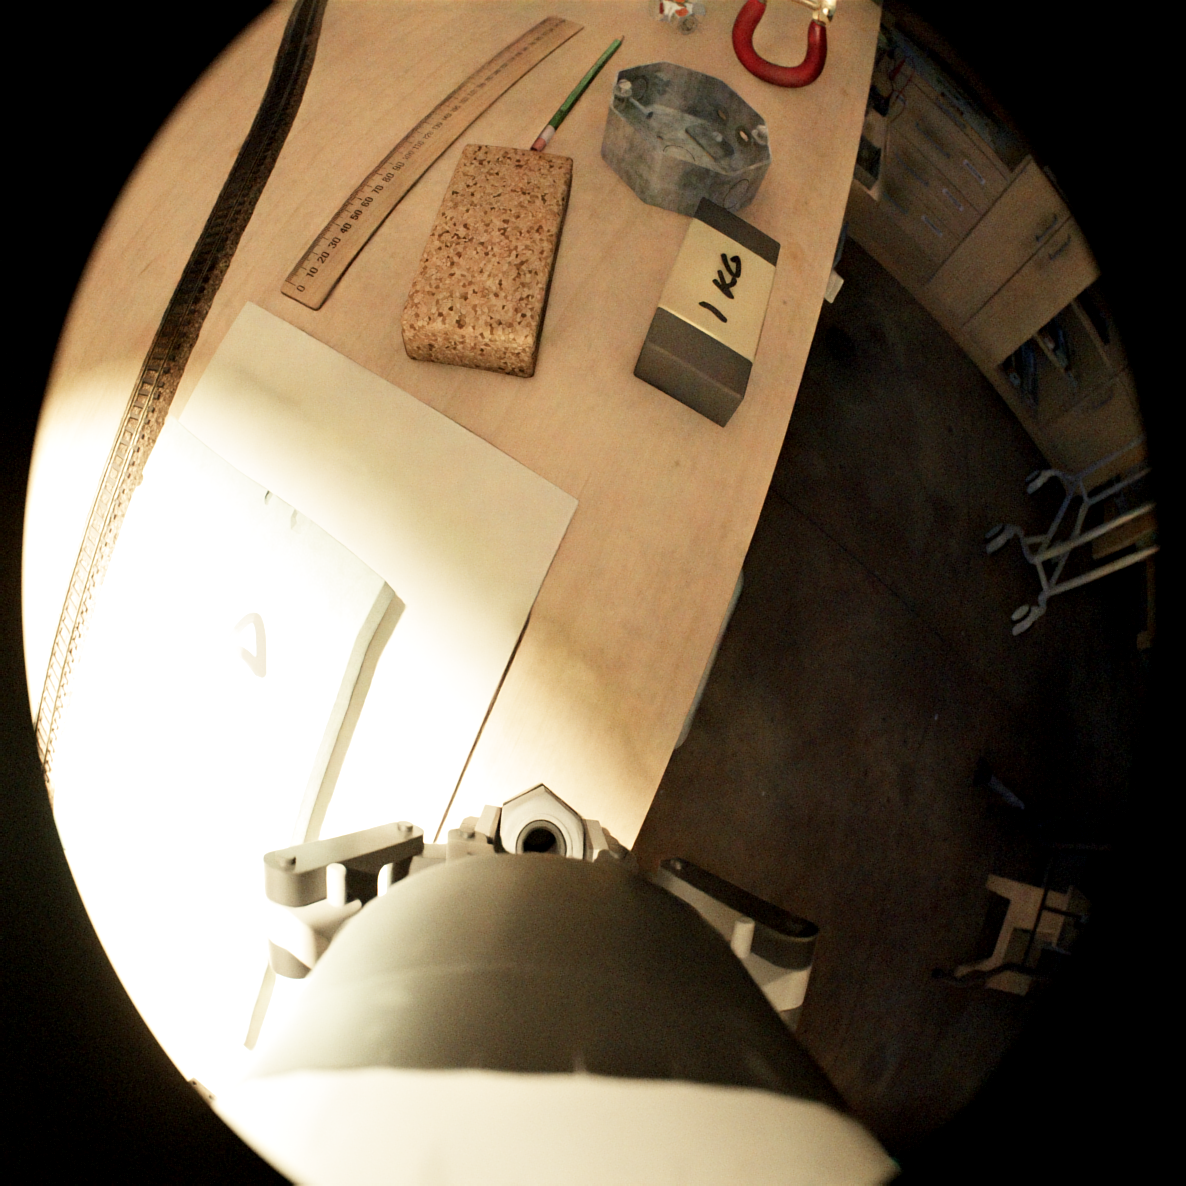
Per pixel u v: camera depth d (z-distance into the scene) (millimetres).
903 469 1542
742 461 246
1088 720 1565
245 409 209
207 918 149
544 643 217
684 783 1256
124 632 163
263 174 236
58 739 156
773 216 285
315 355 219
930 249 1468
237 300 223
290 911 87
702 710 1295
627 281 256
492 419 231
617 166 263
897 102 1095
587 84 281
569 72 289
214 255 220
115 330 206
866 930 1248
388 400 221
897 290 1723
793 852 1262
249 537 182
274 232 233
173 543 175
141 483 197
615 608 224
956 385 1689
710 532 237
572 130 275
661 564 230
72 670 166
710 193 250
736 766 1283
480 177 223
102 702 154
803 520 1436
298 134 250
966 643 1472
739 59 311
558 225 225
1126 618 1778
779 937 100
